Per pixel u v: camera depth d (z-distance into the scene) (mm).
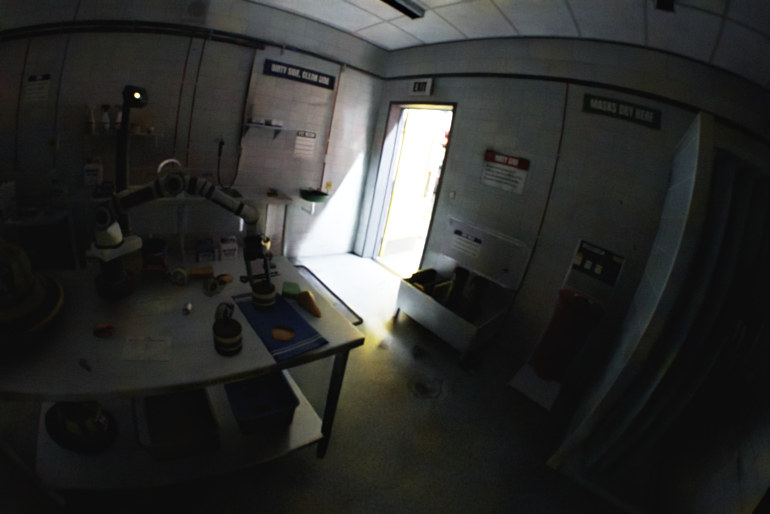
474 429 1403
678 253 654
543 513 727
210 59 2213
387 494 973
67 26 1169
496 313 2304
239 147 2681
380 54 3297
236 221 2403
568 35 1534
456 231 2683
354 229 4028
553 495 821
